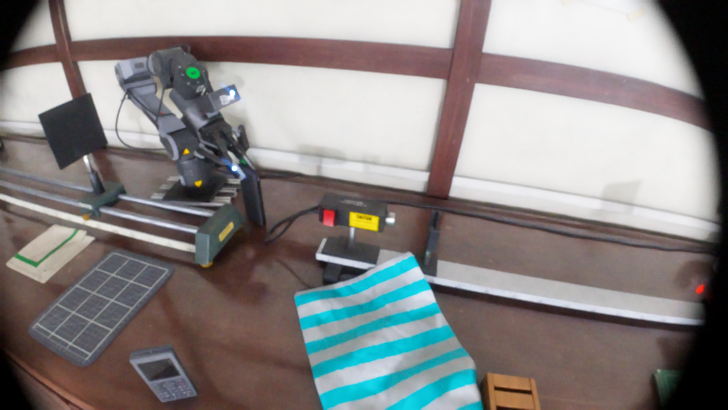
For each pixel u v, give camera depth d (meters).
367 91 0.781
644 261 0.670
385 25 0.688
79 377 0.428
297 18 0.722
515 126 0.739
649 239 0.736
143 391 0.425
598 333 0.521
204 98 0.571
